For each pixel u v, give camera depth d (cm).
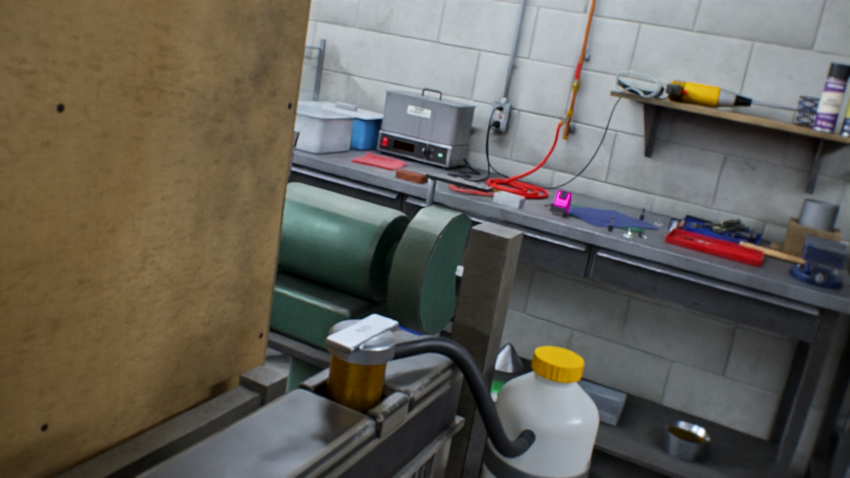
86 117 64.3
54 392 68.5
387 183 264.5
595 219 253.5
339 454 46.2
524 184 293.7
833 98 233.9
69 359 69.2
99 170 66.9
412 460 57.7
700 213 283.5
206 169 79.5
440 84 321.3
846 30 254.5
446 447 67.0
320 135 282.5
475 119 316.9
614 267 237.5
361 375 51.5
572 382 71.0
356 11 333.6
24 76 58.0
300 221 113.5
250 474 41.7
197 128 76.8
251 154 85.6
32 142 60.2
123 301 73.5
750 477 247.4
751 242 260.1
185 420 77.8
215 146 79.9
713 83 275.2
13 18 56.0
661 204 289.2
